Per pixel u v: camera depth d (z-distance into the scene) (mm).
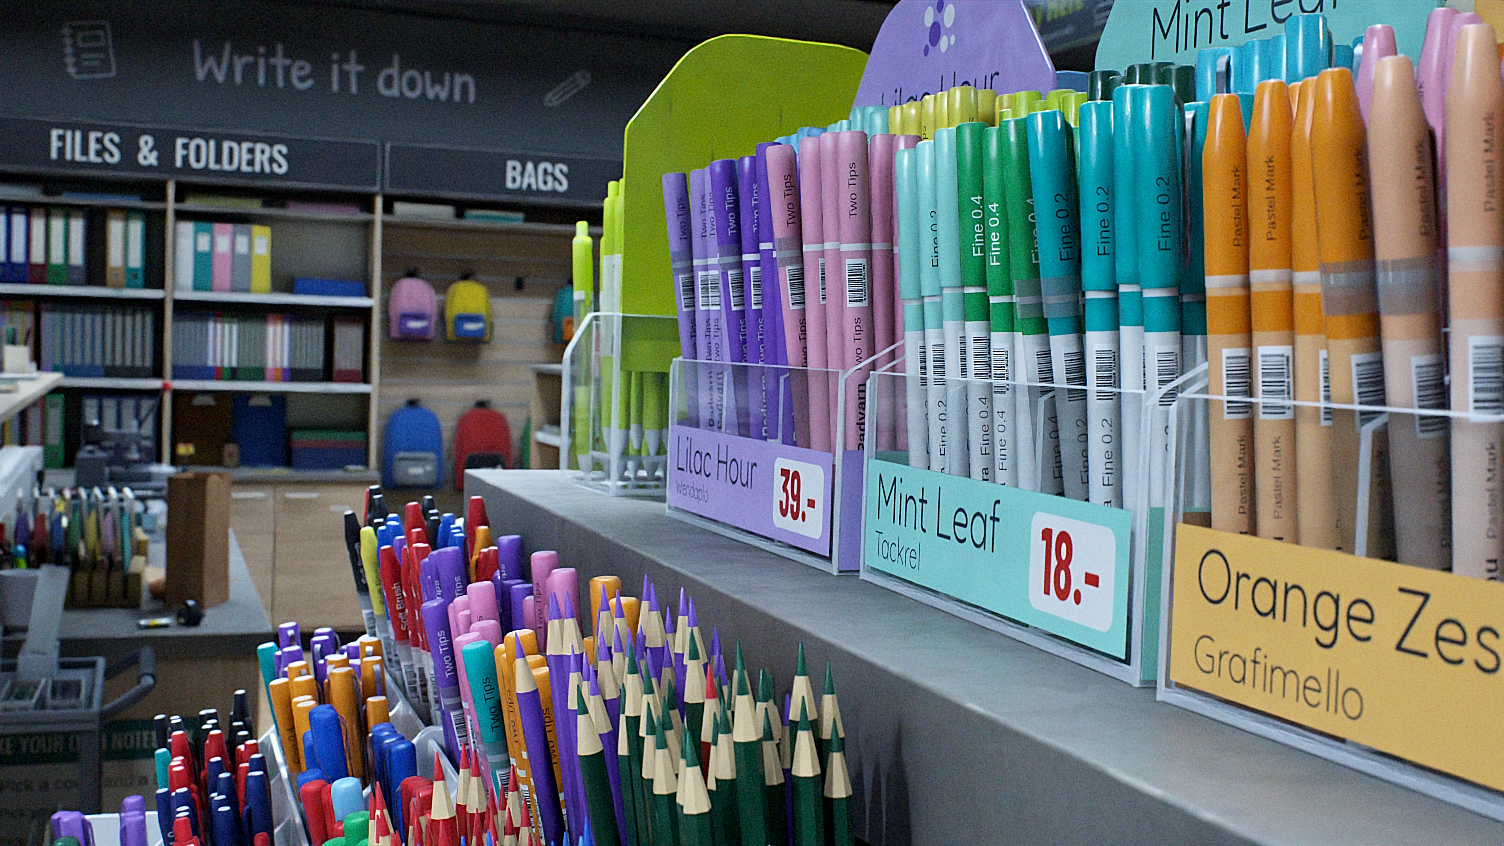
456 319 7928
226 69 7714
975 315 526
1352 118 344
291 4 7780
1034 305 480
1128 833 330
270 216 7702
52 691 2622
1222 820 303
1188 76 493
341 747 706
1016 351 499
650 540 692
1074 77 980
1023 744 370
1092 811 342
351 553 994
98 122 7220
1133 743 359
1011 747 375
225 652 2983
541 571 685
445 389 8087
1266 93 373
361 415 7975
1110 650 432
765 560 641
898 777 430
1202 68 475
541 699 550
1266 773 337
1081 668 443
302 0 7811
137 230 7365
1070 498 472
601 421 907
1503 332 321
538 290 8214
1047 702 398
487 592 651
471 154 7762
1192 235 447
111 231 7330
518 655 530
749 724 396
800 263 652
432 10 8012
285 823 842
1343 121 344
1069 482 471
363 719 814
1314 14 433
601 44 8296
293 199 7820
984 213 510
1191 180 446
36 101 7454
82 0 7495
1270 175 372
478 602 650
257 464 7755
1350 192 345
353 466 7623
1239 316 390
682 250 772
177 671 2977
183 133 7337
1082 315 502
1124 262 435
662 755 410
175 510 3209
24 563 3131
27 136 7129
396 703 875
